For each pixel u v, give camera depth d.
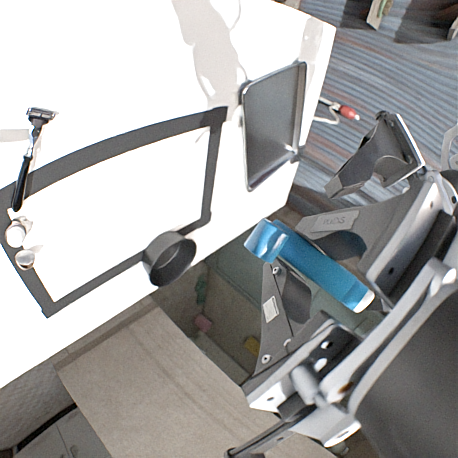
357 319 1.505
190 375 0.889
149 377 0.851
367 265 0.082
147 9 0.254
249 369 3.261
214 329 3.395
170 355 0.933
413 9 0.694
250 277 2.141
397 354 0.051
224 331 3.206
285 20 0.442
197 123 0.480
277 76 0.556
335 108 1.128
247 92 0.522
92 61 0.257
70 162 0.330
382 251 0.080
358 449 1.418
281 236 0.126
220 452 0.671
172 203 0.564
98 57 0.260
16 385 1.360
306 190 1.553
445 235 0.073
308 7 0.953
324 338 0.079
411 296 0.063
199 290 2.770
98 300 0.549
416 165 0.150
